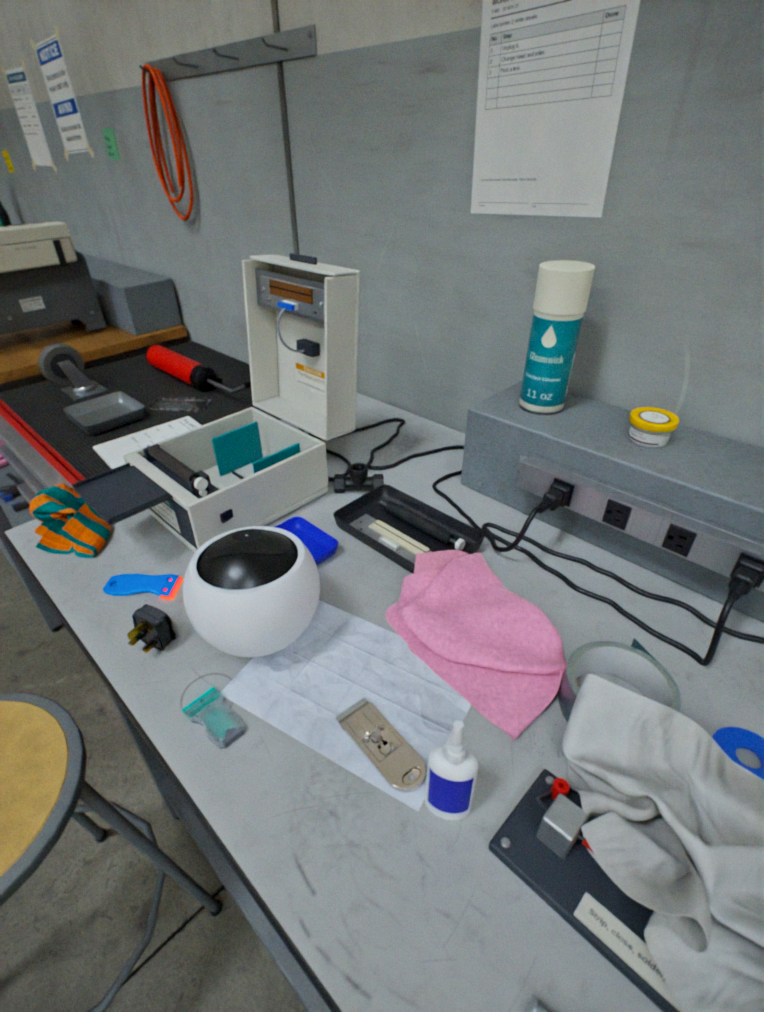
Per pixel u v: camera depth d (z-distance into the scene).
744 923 0.355
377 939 0.388
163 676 0.583
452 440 1.015
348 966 0.376
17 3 1.604
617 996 0.359
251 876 0.423
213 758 0.505
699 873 0.375
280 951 0.941
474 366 0.968
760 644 0.599
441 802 0.439
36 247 1.426
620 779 0.428
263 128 1.094
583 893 0.398
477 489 0.862
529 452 0.759
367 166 0.951
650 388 0.764
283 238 1.194
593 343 0.795
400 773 0.481
